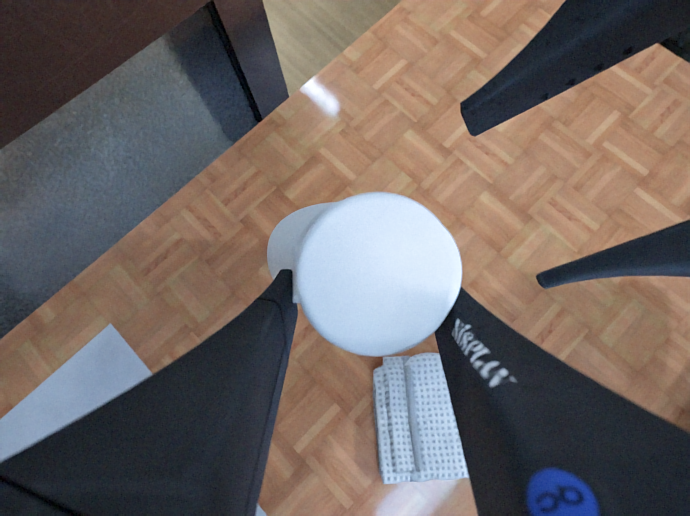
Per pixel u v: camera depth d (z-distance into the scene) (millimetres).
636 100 483
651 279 424
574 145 470
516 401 58
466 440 72
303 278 75
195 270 444
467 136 478
